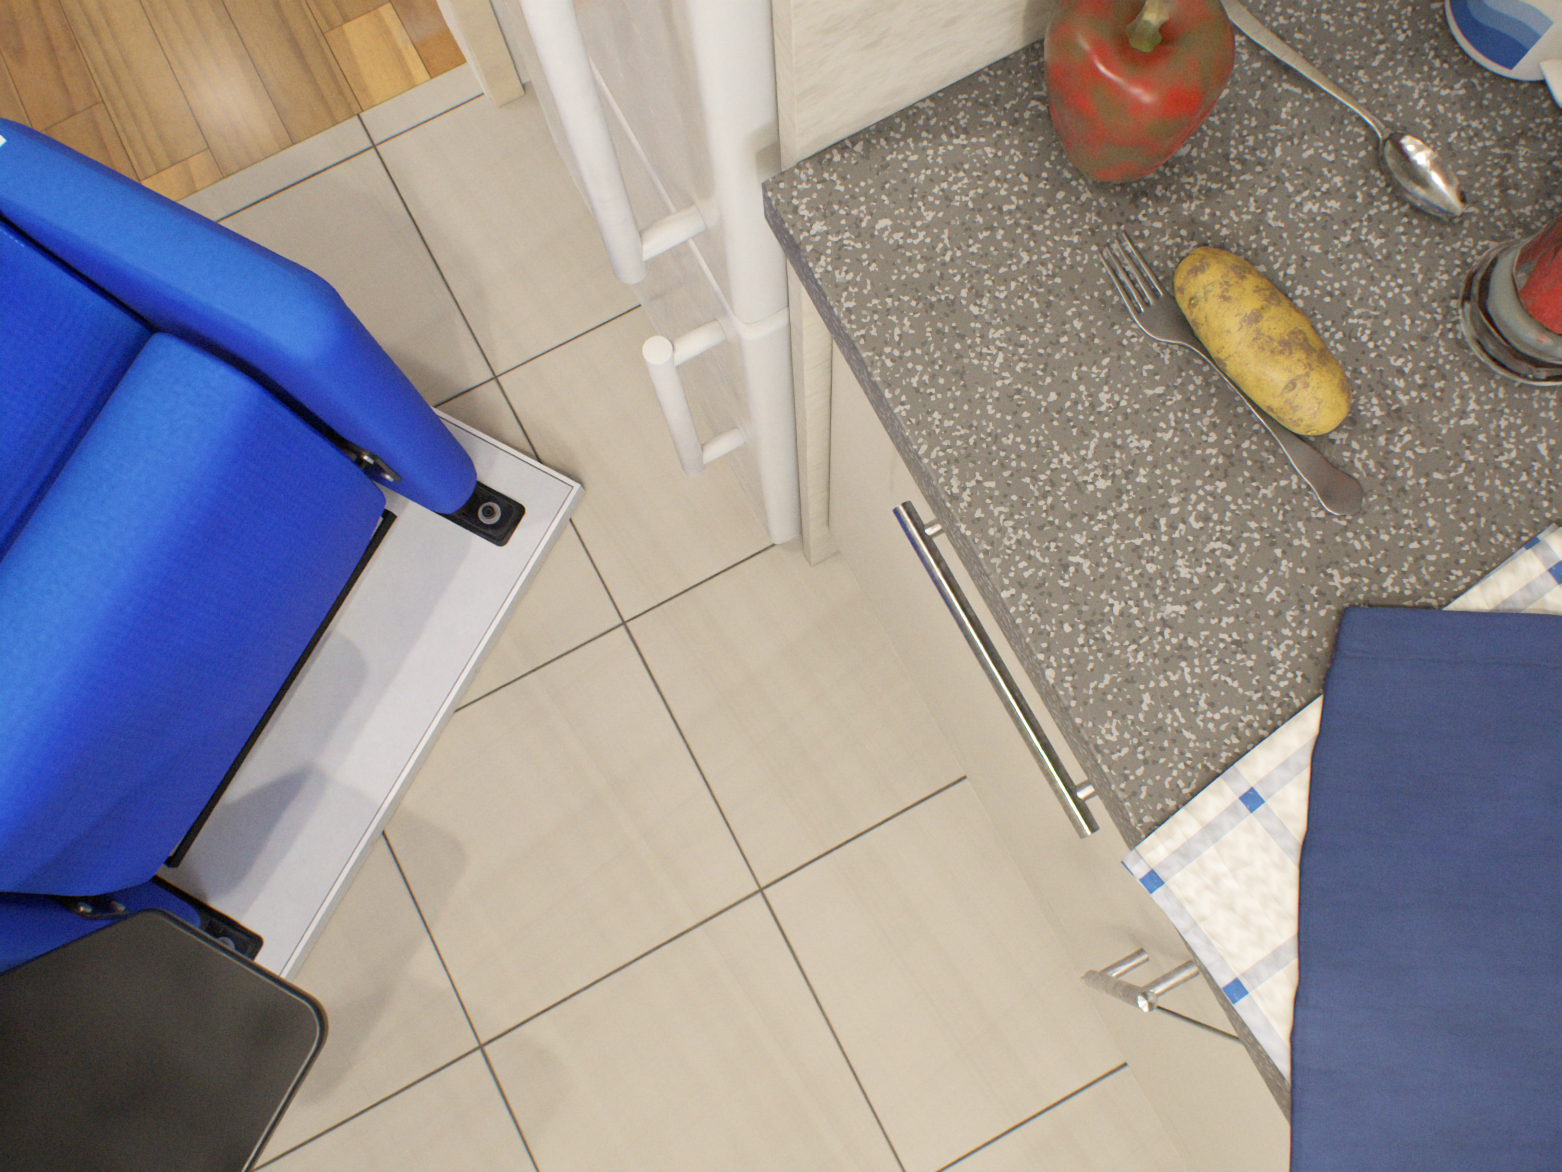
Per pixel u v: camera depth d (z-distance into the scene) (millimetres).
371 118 1686
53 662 1011
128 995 956
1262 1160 922
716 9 581
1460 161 664
